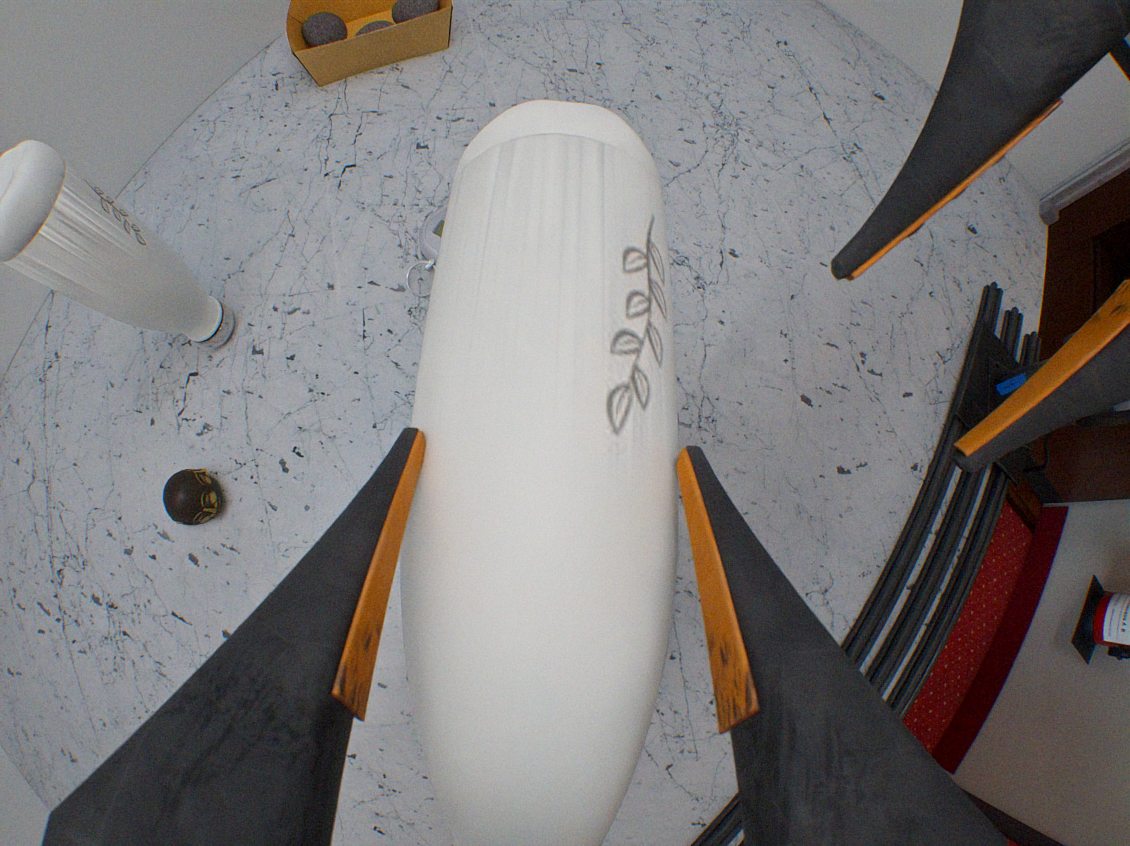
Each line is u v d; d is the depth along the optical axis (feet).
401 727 1.087
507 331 0.320
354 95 1.368
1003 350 1.323
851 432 1.306
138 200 1.253
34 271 0.511
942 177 0.188
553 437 0.298
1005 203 1.576
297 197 1.291
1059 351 0.199
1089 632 2.398
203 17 1.050
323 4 1.308
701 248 1.356
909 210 0.202
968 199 1.538
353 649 0.193
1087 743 1.973
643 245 0.372
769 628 0.214
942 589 1.254
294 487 1.164
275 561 1.128
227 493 1.143
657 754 1.123
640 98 1.440
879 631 1.152
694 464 0.319
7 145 0.692
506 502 0.287
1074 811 1.651
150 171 1.275
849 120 1.527
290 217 1.279
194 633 1.069
